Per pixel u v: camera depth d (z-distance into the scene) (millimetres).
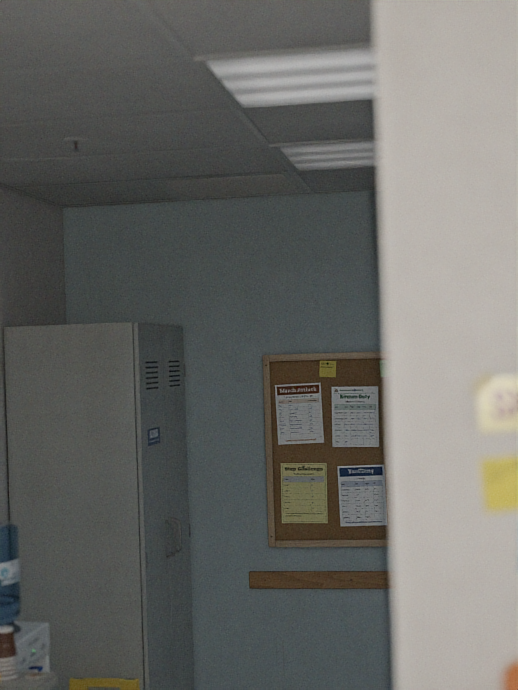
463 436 1642
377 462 5288
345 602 5326
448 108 1646
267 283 5388
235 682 5413
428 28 1651
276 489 5366
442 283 1647
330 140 4032
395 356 1659
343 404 5313
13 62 2871
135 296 5495
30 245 5114
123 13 2496
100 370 4688
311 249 5354
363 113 3615
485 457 1637
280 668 5377
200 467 5442
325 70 3036
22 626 3878
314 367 5337
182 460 5343
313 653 5351
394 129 1659
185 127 3744
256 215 5397
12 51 2770
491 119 1636
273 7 2493
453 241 1645
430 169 1650
